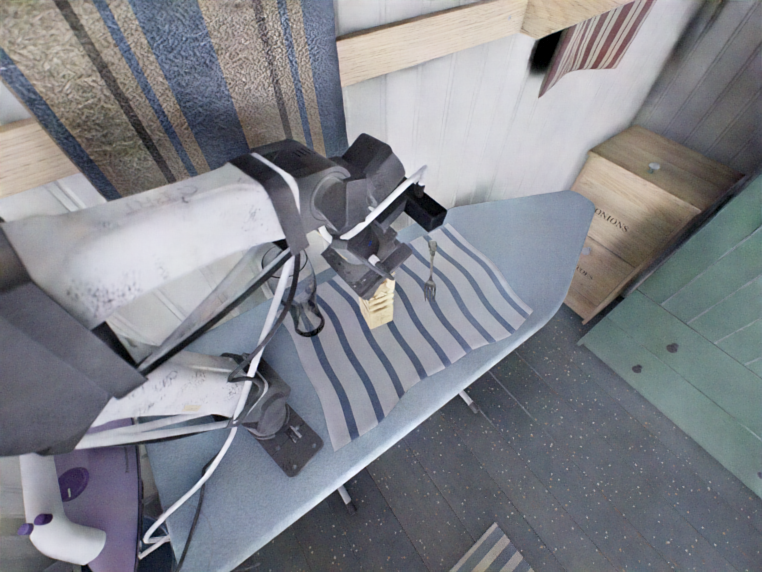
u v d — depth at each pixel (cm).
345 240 35.3
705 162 115.5
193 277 58.9
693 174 111.5
